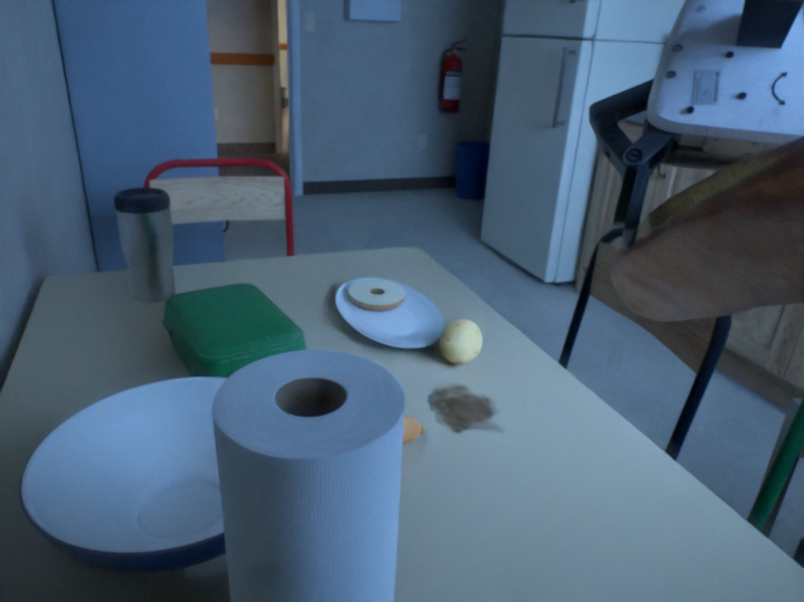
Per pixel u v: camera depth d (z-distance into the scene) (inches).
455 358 32.47
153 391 24.61
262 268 45.29
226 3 207.84
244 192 64.18
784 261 9.46
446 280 44.83
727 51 13.38
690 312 14.74
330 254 48.77
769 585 20.71
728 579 20.87
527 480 25.04
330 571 13.26
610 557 21.51
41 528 17.42
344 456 12.14
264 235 142.91
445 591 19.87
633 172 13.87
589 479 25.28
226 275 43.71
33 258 42.91
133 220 36.33
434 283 44.18
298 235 144.10
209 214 64.09
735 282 11.44
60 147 59.98
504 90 125.63
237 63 216.10
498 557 21.27
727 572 21.14
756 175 8.80
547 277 118.94
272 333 29.61
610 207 107.73
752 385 87.35
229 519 13.55
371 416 13.22
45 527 17.96
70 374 30.76
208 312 31.41
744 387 88.55
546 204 116.01
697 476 70.36
